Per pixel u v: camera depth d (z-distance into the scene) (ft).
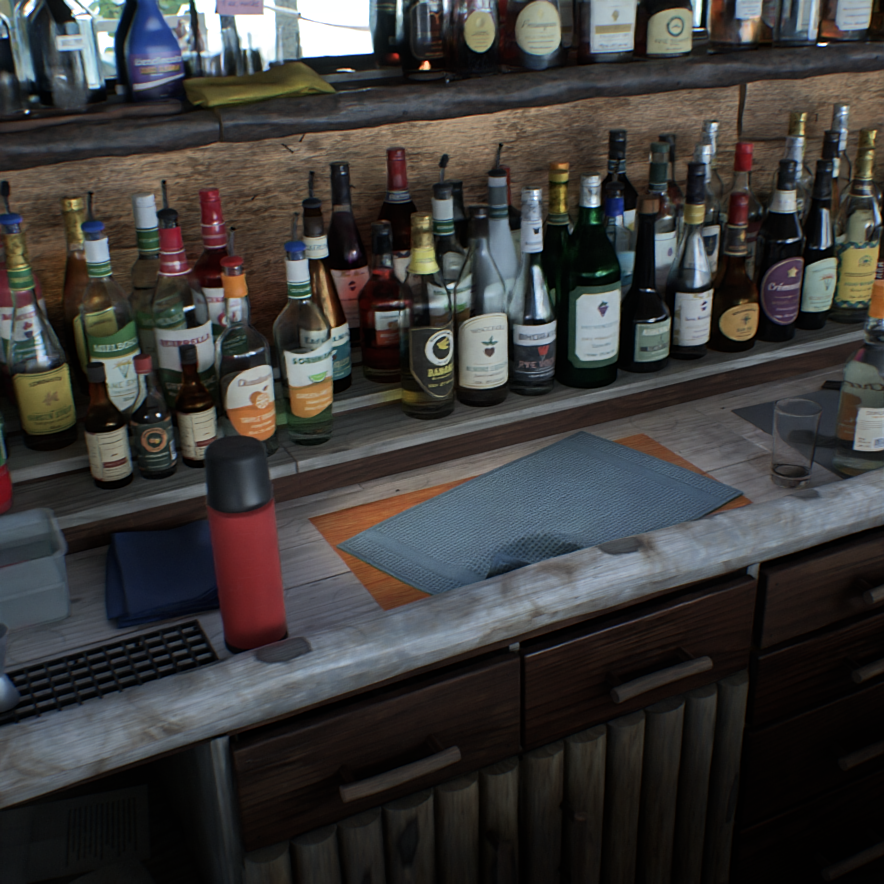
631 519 5.459
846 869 6.517
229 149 6.151
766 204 7.986
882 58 6.847
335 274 6.338
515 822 5.298
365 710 4.687
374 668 4.389
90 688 4.412
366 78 6.233
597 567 4.777
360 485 5.884
